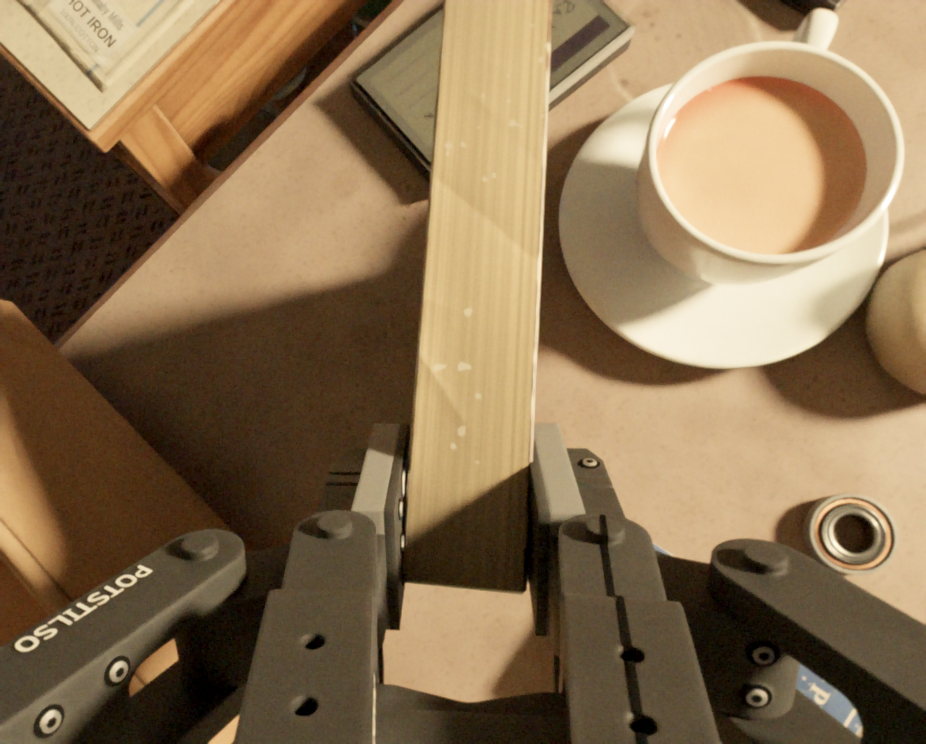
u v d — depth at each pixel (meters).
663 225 0.263
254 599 0.102
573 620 0.078
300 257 0.354
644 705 0.067
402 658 0.316
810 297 0.301
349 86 0.354
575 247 0.317
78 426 0.265
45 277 1.194
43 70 0.396
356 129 0.360
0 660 0.086
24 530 0.197
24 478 0.216
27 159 1.237
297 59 0.492
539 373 0.326
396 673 0.315
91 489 0.236
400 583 0.124
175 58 0.387
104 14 0.394
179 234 0.367
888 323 0.280
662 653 0.073
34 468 0.224
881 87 0.322
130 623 0.091
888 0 0.327
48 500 0.215
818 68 0.258
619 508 0.118
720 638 0.093
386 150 0.355
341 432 0.336
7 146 1.248
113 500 0.240
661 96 0.320
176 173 0.471
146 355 0.359
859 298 0.293
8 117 1.257
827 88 0.262
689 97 0.270
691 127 0.271
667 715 0.066
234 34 0.433
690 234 0.252
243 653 0.105
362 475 0.125
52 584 0.189
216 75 0.447
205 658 0.104
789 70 0.264
